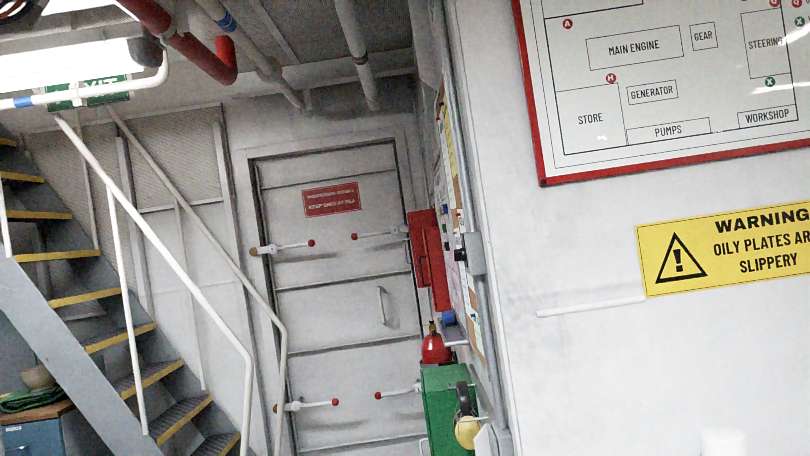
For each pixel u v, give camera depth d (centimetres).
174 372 296.2
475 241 102.3
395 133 302.5
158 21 146.2
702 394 92.7
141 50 162.9
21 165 297.1
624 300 92.5
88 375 231.5
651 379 92.7
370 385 315.0
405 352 314.8
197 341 295.9
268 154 303.2
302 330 315.4
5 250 231.5
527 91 92.0
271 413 303.9
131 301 296.5
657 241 92.6
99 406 231.5
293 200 315.5
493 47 93.0
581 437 92.9
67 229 296.9
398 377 314.8
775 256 92.4
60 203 296.9
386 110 303.3
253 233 303.2
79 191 302.0
